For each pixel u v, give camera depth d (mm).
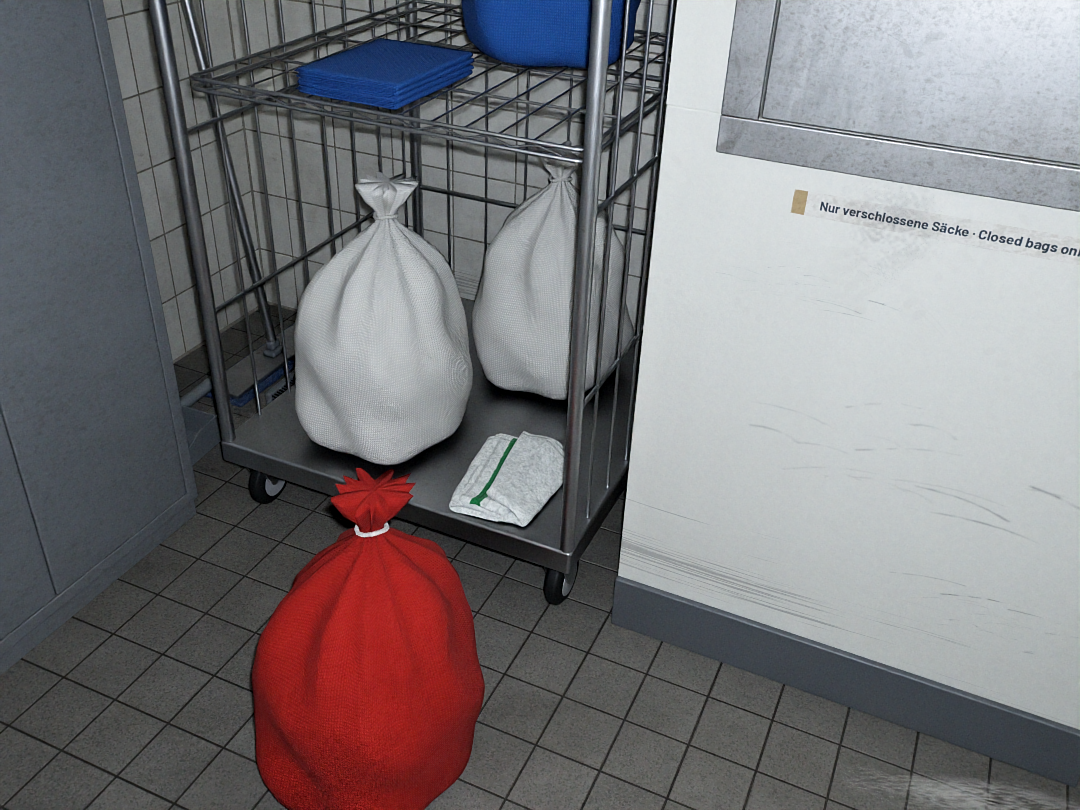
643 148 1981
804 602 1514
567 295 1813
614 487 1737
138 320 1623
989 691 1452
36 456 1505
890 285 1227
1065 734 1419
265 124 2342
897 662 1495
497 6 1503
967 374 1241
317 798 1319
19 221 1376
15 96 1325
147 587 1733
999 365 1219
